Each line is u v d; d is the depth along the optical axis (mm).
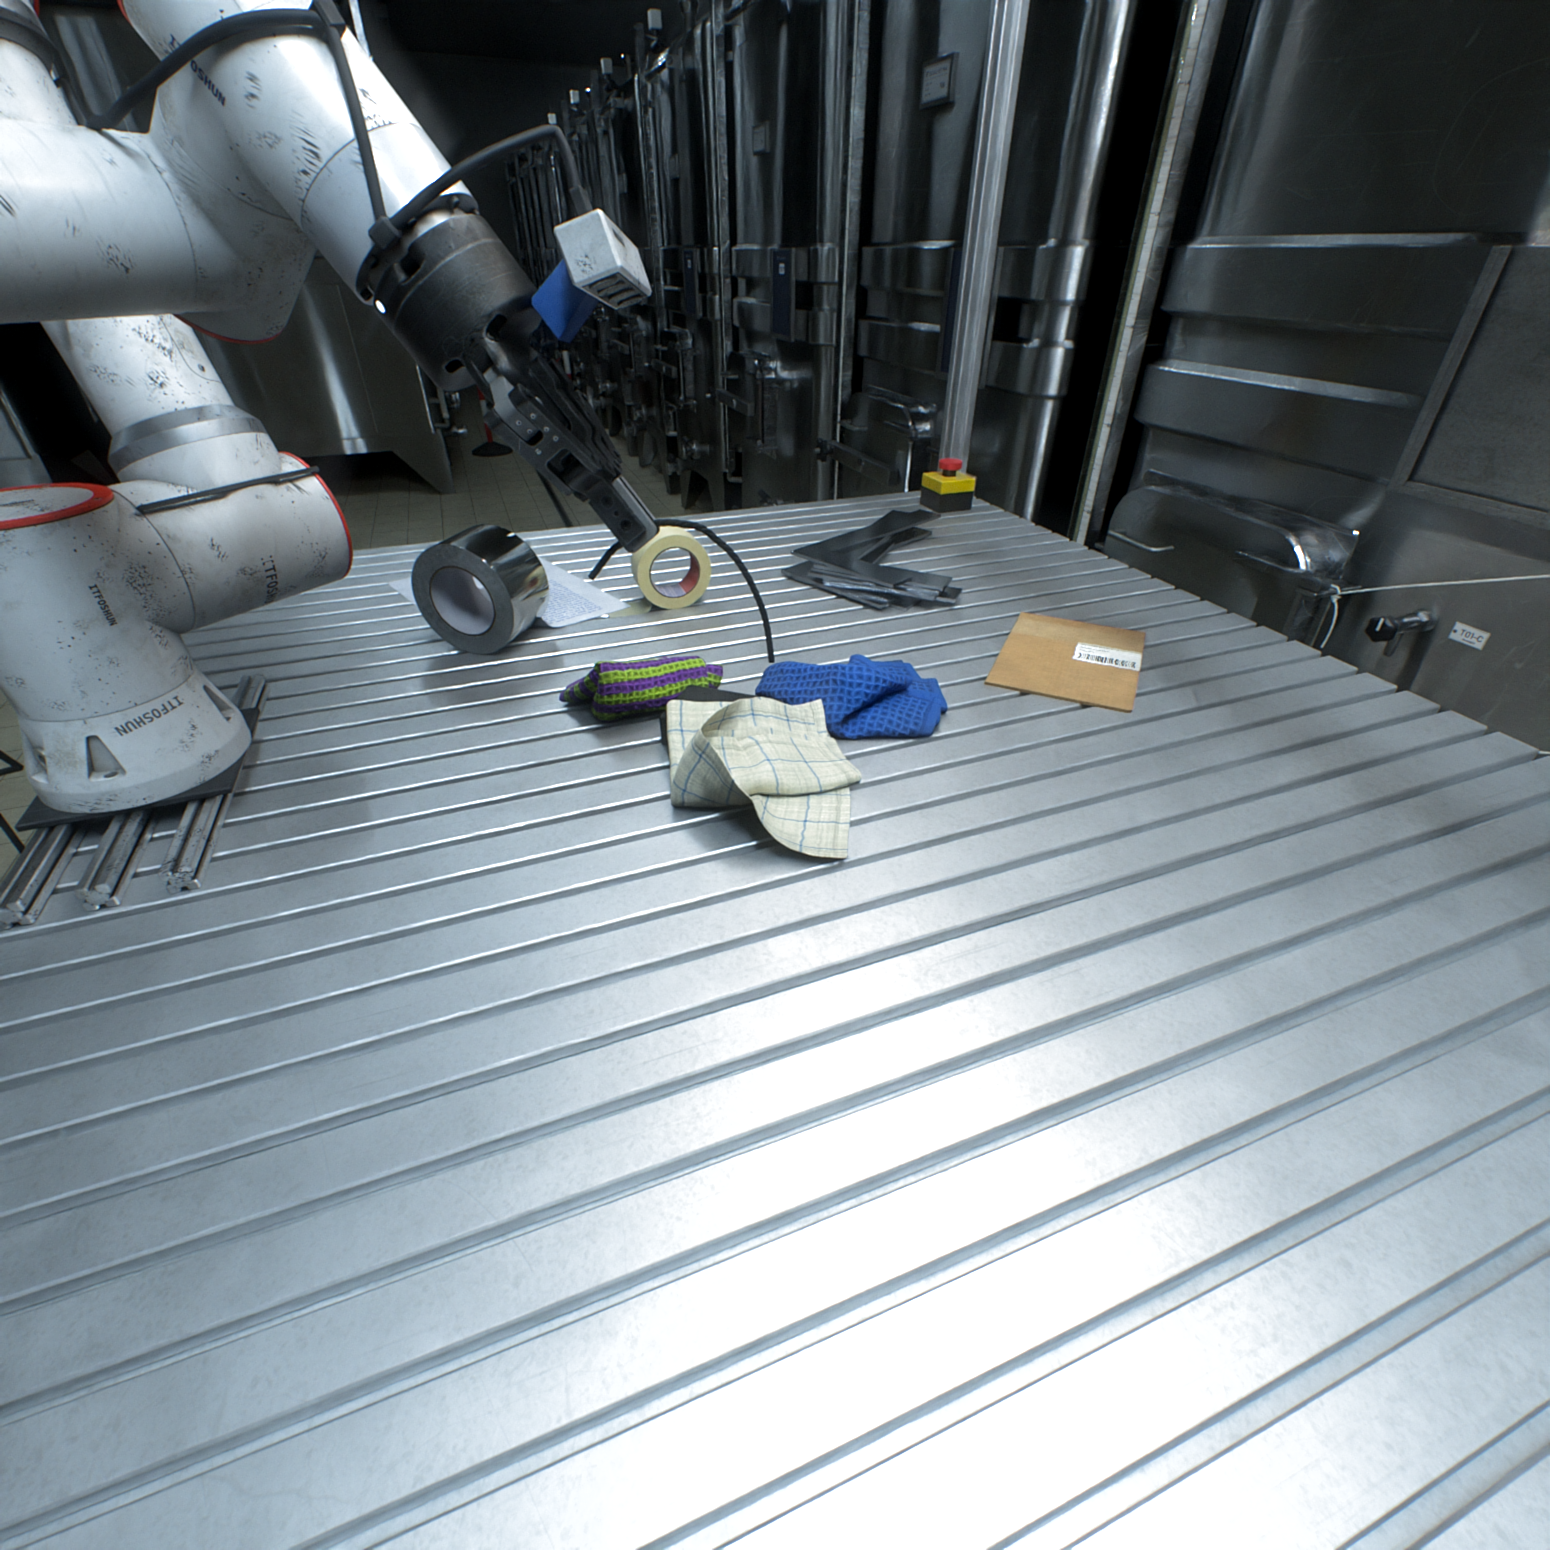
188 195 384
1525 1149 394
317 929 521
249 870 571
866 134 2210
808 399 2639
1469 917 532
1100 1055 440
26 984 482
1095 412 1412
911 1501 283
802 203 2394
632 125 3911
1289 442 1116
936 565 1124
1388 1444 297
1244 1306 336
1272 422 1134
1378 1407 306
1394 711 769
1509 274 850
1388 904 546
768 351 2877
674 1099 417
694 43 2939
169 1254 359
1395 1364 318
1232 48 1370
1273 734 732
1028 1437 299
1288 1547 273
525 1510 281
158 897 547
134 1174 384
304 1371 316
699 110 3029
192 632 932
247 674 834
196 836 572
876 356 2128
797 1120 412
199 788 612
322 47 343
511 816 625
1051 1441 298
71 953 503
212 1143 397
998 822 622
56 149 347
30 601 514
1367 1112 411
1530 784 664
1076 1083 425
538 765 696
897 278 1957
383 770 681
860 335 2186
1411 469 969
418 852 597
